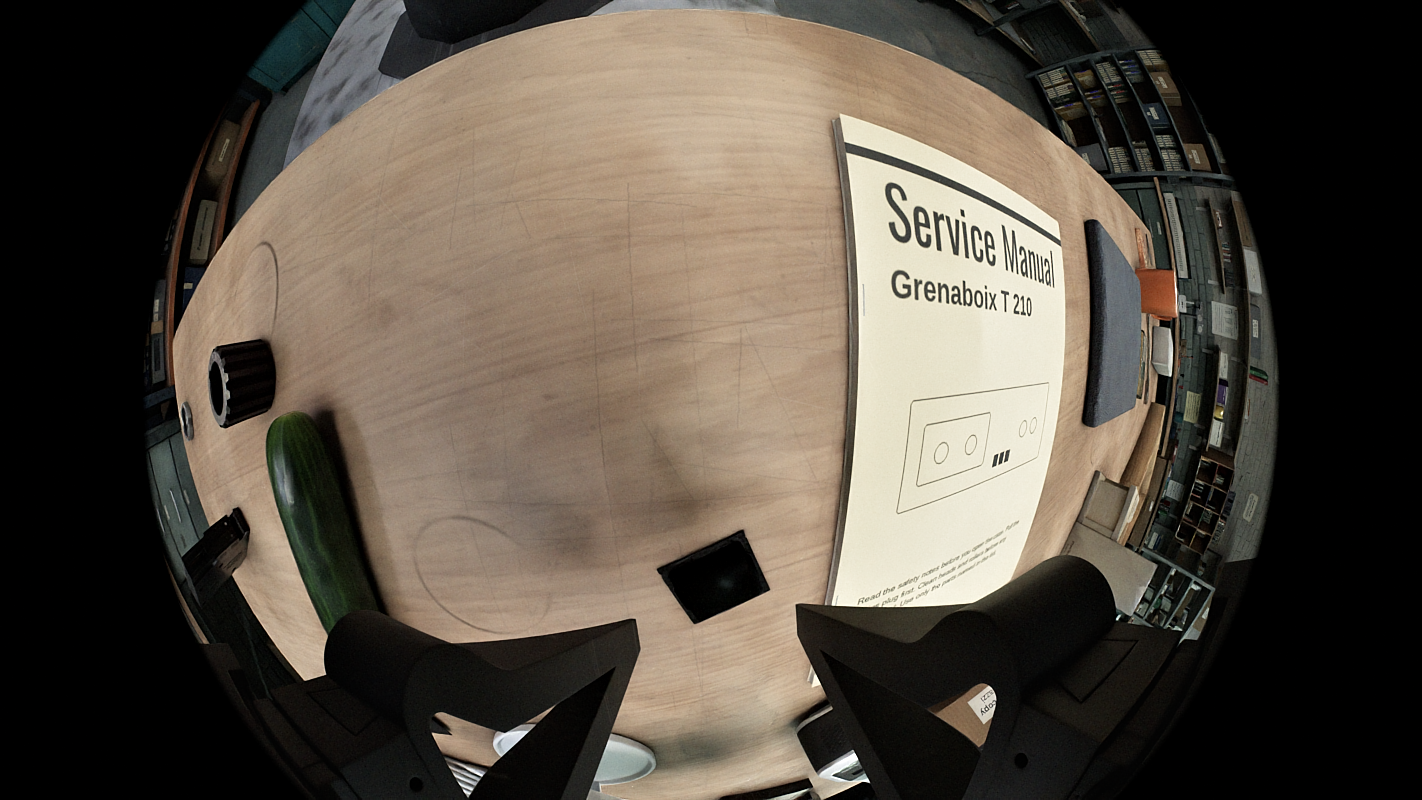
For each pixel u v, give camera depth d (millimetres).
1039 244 144
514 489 111
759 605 145
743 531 132
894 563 153
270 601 72
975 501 162
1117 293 176
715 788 198
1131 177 707
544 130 89
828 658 63
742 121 103
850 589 149
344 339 83
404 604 106
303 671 82
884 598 158
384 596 102
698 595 130
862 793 1084
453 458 103
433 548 106
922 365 132
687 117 99
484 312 98
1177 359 637
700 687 151
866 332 123
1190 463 669
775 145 107
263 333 64
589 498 118
